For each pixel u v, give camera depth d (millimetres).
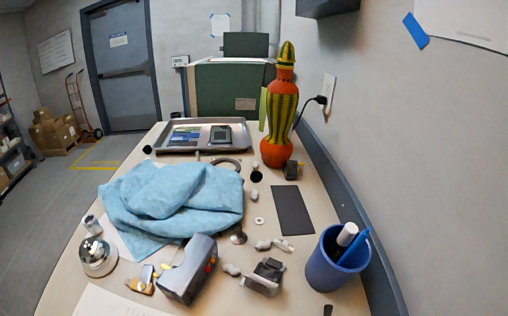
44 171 2069
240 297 260
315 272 246
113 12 1740
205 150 579
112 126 2880
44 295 209
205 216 357
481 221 82
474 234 89
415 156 193
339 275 210
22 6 1074
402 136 218
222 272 295
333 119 455
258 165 524
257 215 395
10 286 757
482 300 53
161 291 243
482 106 76
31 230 1254
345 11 287
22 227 1258
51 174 2007
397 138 230
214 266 304
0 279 757
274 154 486
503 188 58
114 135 2861
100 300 232
